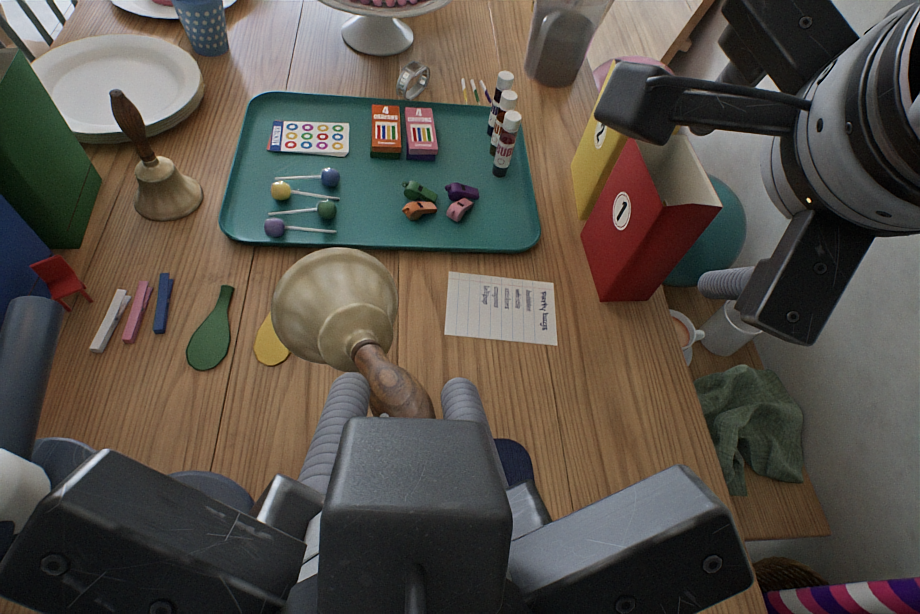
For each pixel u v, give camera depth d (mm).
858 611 666
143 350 559
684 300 1081
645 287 662
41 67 731
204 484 482
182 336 574
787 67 189
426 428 110
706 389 946
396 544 82
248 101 796
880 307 821
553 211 758
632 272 629
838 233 184
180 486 105
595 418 588
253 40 881
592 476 552
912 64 128
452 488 90
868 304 841
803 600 753
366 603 85
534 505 132
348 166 746
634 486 118
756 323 191
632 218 589
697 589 107
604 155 671
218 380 552
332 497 84
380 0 783
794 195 192
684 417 605
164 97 750
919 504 756
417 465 96
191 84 755
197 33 803
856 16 872
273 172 720
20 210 556
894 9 192
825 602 714
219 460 509
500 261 693
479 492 89
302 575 104
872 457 830
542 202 765
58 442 285
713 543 105
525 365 613
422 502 85
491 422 569
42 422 505
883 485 811
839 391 893
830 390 911
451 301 647
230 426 528
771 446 911
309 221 682
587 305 674
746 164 1137
